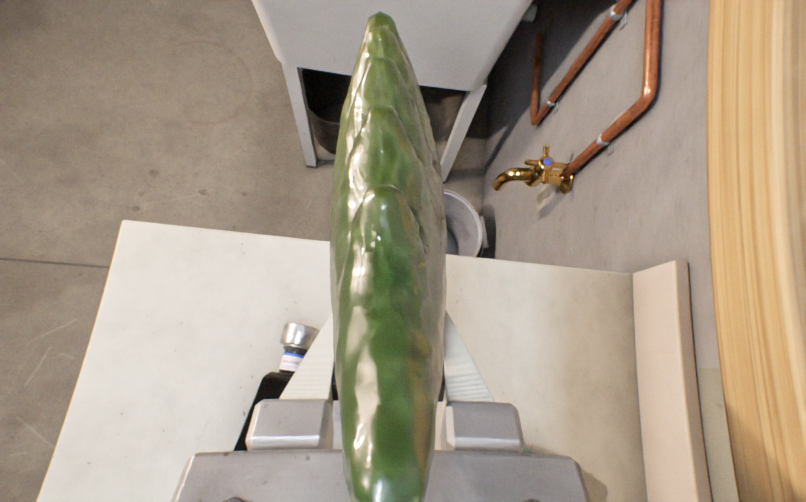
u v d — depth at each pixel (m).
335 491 0.102
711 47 0.135
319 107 1.586
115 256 0.581
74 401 0.545
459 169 1.622
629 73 0.744
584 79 0.901
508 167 1.330
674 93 0.628
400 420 0.070
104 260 1.455
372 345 0.083
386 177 0.127
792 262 0.105
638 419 0.594
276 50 1.028
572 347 0.606
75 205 1.483
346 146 0.161
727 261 0.118
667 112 0.636
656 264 0.614
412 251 0.103
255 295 0.584
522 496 0.103
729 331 0.116
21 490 1.322
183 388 0.556
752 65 0.121
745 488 0.110
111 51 1.598
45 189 1.486
